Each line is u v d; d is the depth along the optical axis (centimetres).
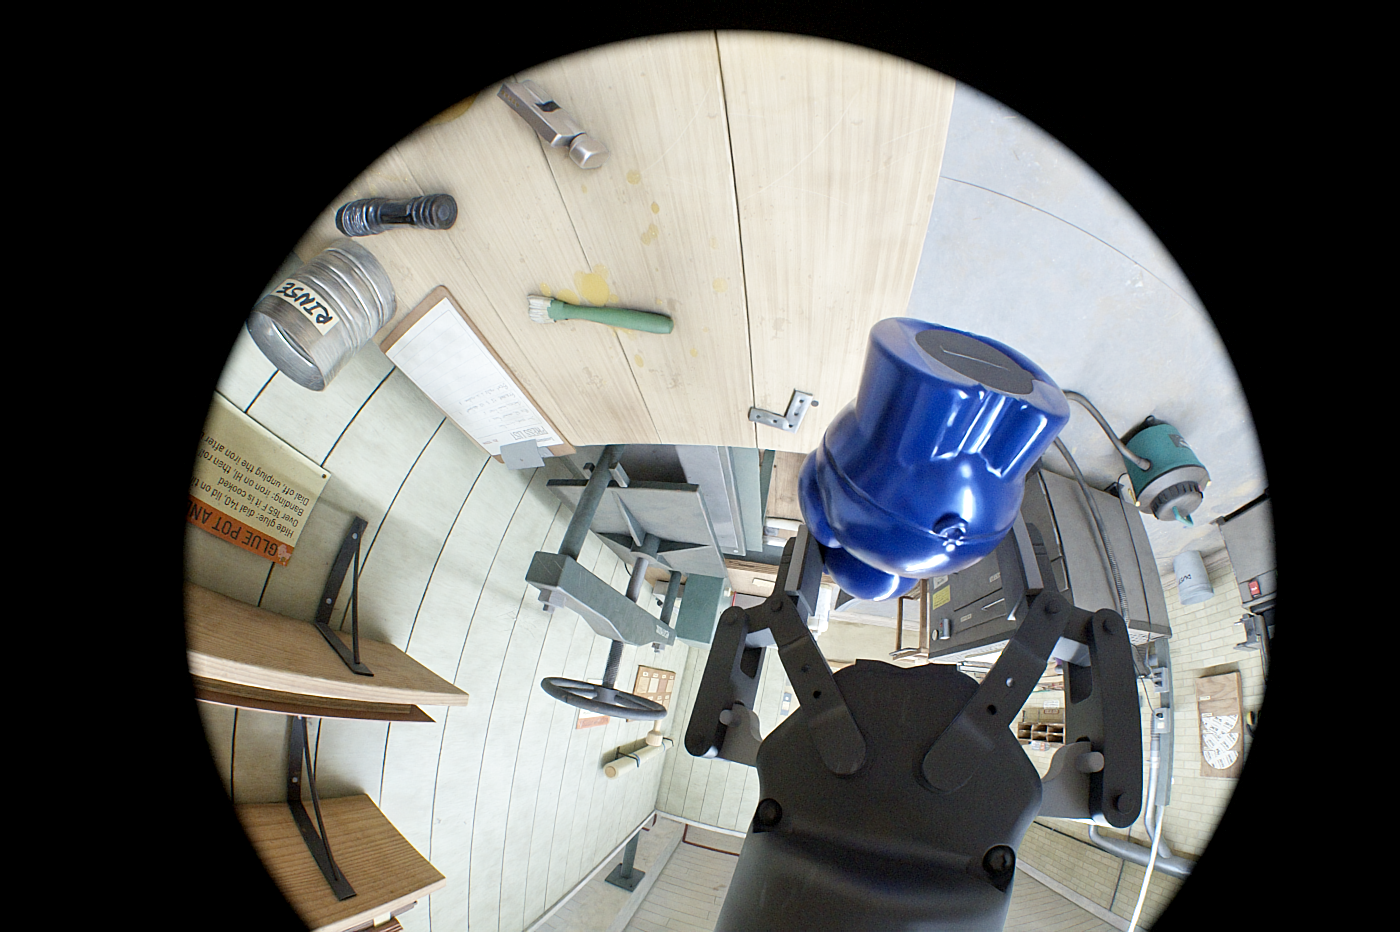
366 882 13.1
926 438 5.4
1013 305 54.1
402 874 17.9
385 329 19.9
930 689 7.2
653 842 216.9
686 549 69.0
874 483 6.9
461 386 31.1
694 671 232.7
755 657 12.7
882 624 396.6
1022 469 5.2
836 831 6.2
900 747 6.8
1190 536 79.6
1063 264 34.5
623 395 33.3
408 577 39.0
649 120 7.2
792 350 24.5
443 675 47.3
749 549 98.9
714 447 52.5
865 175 9.3
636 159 9.8
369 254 10.2
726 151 9.3
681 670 227.2
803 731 8.3
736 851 267.8
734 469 60.7
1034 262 39.2
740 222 14.2
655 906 158.8
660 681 179.5
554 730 86.0
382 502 32.1
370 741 29.9
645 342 25.9
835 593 350.7
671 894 177.7
